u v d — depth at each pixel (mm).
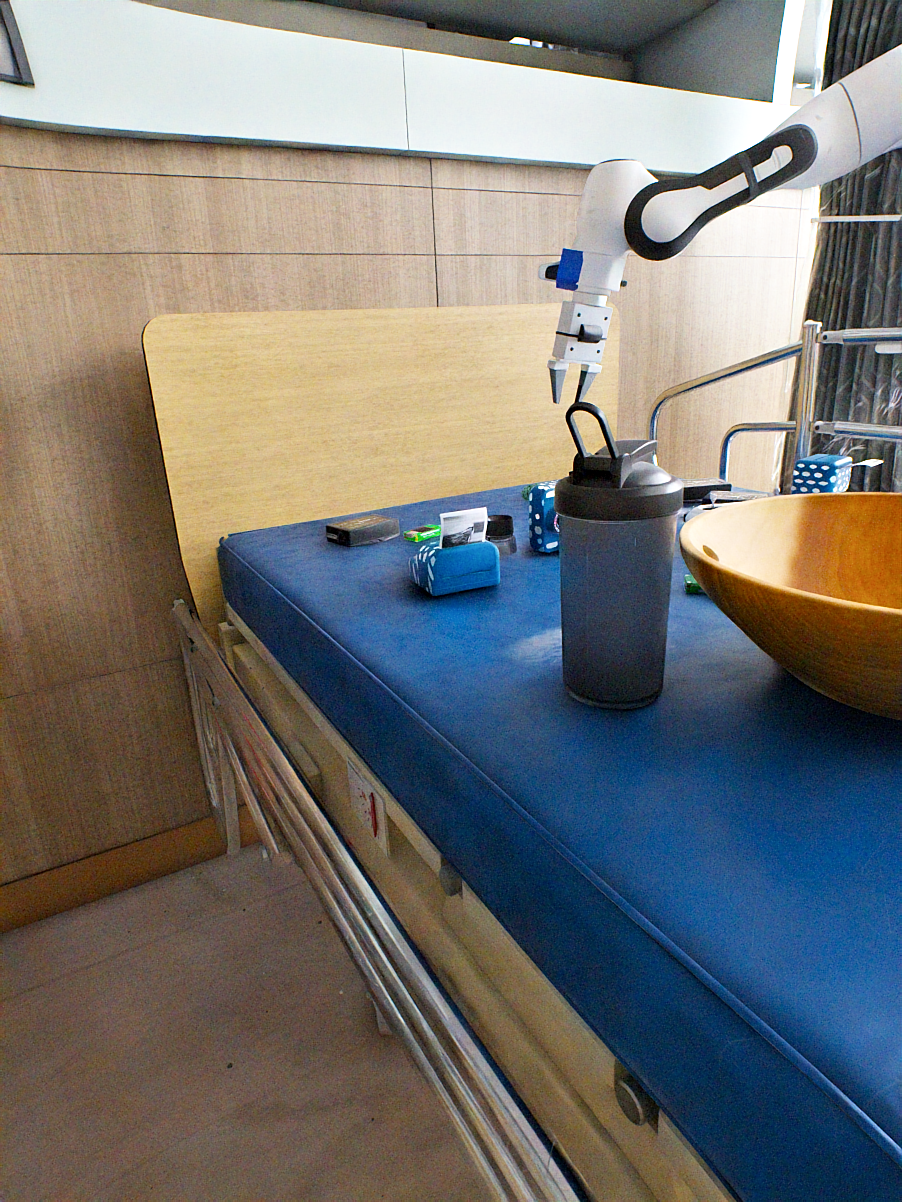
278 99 1207
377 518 1110
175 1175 950
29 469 1202
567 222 1580
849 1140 274
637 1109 396
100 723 1362
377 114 1291
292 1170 944
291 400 1261
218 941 1324
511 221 1514
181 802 1482
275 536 1155
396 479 1396
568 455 1587
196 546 1243
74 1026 1166
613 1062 420
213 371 1188
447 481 1453
